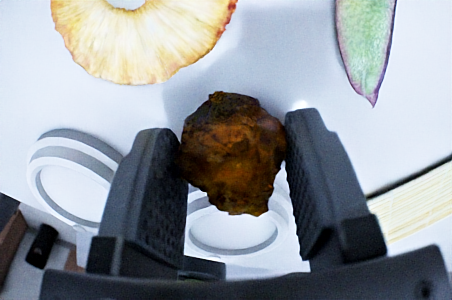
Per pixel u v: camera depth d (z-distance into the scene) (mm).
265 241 160
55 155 91
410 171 134
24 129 95
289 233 179
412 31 71
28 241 1820
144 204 59
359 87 81
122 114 97
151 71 81
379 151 120
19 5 52
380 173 134
